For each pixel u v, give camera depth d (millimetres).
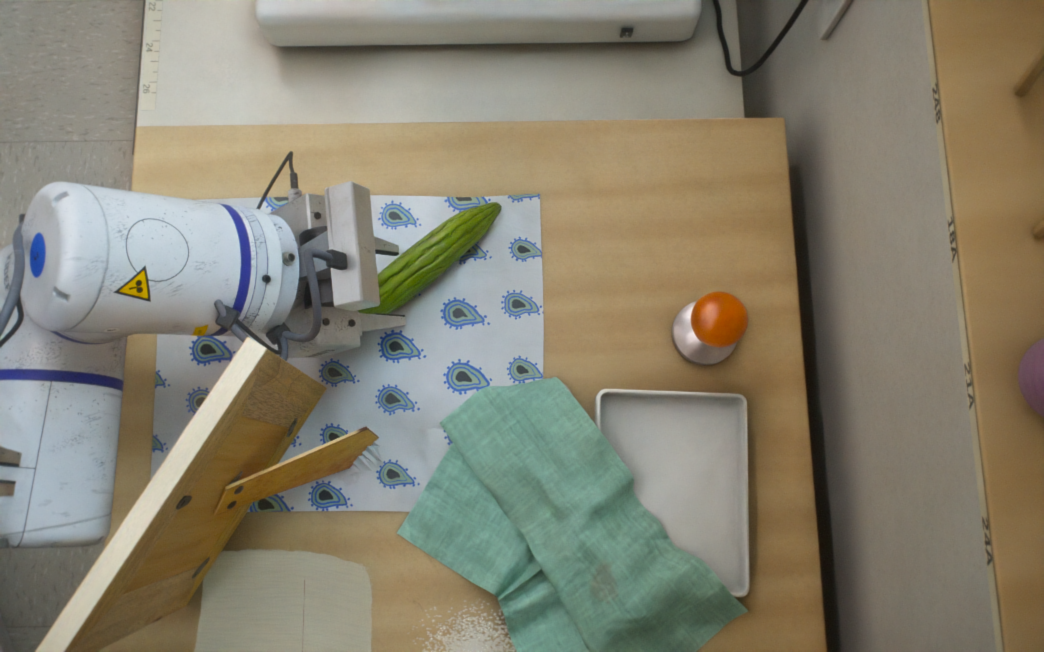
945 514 623
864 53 753
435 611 780
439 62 1035
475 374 820
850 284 792
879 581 737
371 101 1026
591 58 1036
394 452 806
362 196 670
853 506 792
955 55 433
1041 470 390
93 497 676
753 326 831
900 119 686
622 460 803
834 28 821
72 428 668
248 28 1044
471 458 799
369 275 660
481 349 825
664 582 755
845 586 814
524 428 797
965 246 415
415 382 818
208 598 782
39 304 596
